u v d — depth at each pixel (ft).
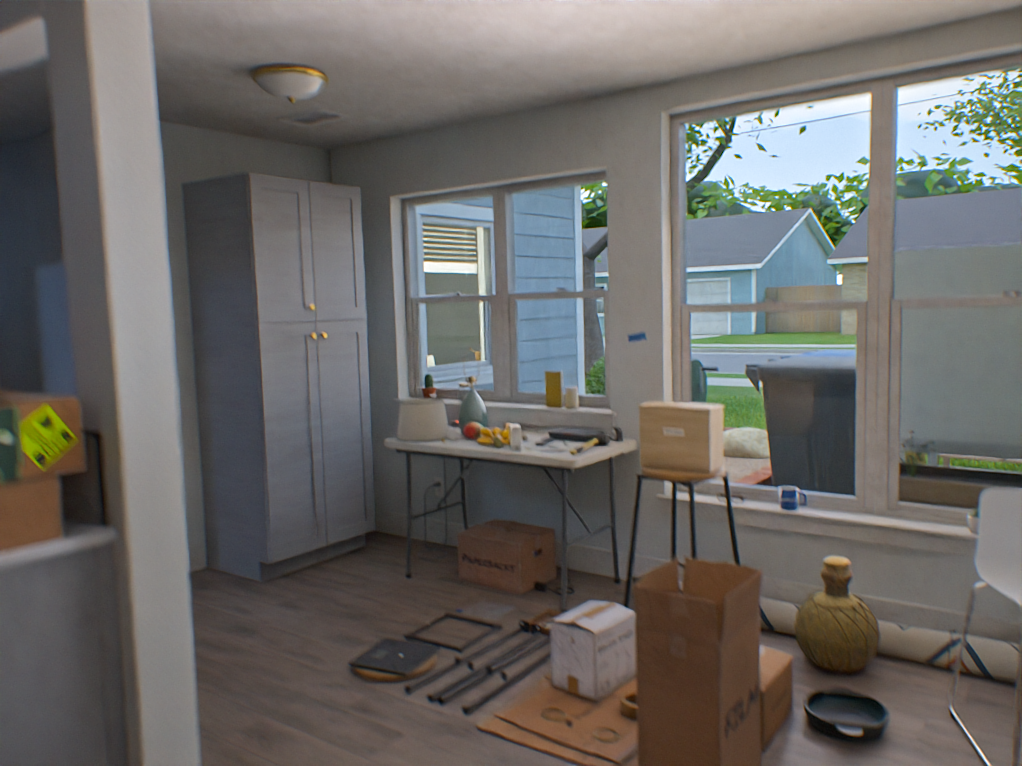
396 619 12.648
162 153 14.639
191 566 15.306
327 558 15.789
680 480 10.850
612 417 13.980
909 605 11.482
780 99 12.216
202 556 15.479
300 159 17.032
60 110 6.605
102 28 6.349
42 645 6.358
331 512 15.409
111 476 6.687
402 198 16.851
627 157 13.417
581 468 14.498
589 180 14.224
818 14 10.096
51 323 15.869
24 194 15.998
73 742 6.575
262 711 9.897
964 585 11.098
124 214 6.522
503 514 15.632
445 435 14.339
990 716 9.343
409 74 12.082
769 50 11.477
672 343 13.590
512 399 15.642
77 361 6.835
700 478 10.844
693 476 10.829
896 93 11.439
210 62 11.280
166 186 14.716
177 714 7.039
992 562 8.910
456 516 16.342
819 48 11.474
